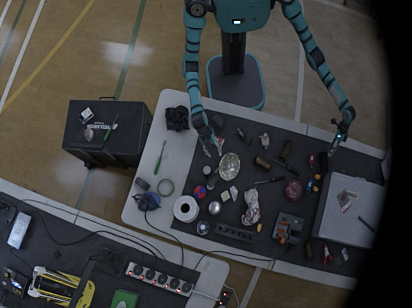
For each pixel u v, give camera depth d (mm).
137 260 1610
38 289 1727
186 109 1705
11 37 3557
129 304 1486
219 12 1231
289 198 1241
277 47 2096
